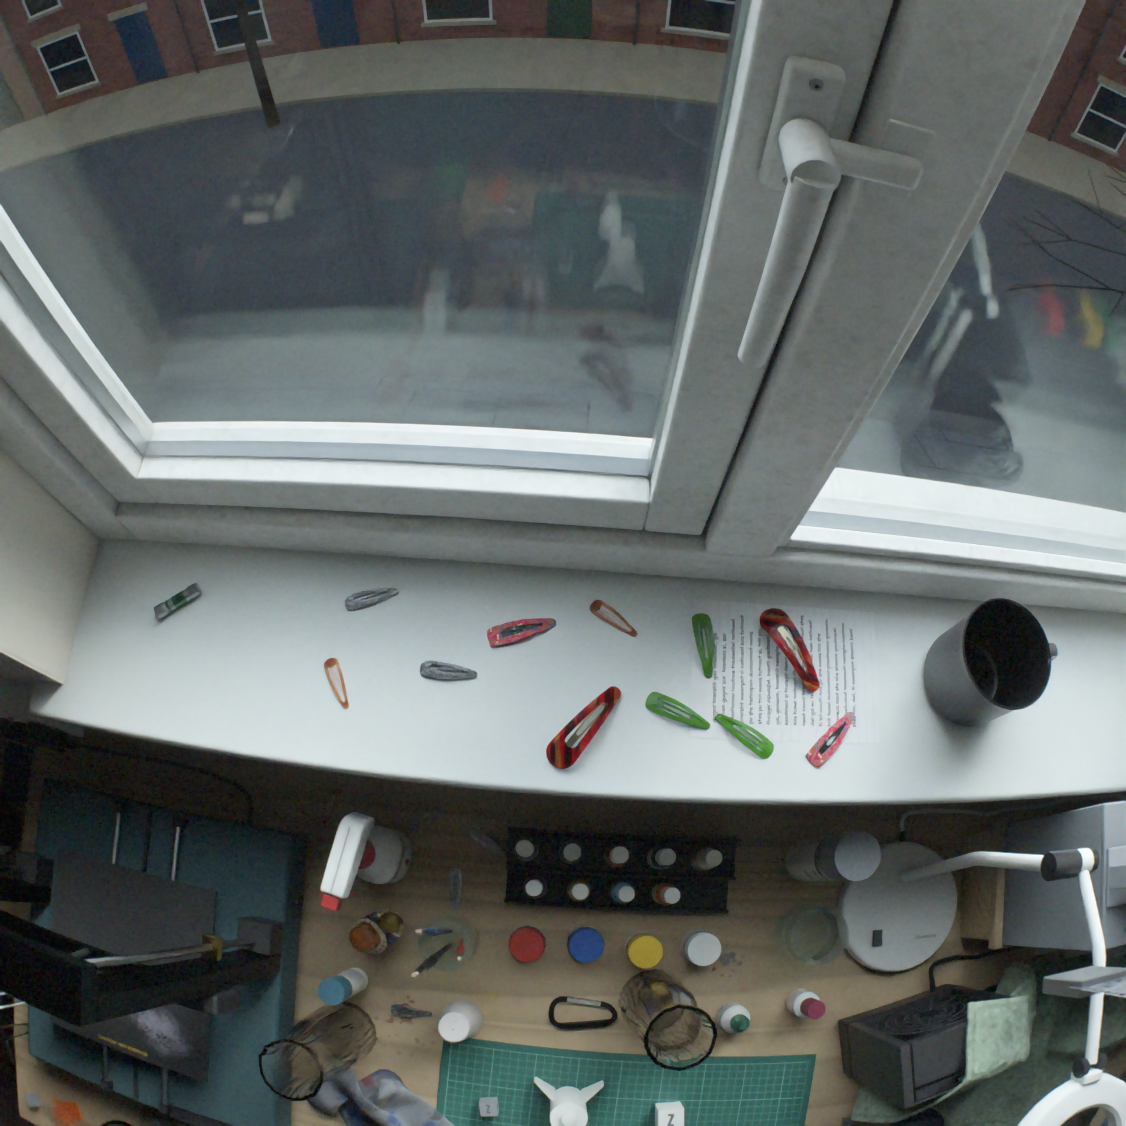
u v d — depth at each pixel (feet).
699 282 1.184
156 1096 2.056
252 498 2.009
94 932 2.193
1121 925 1.669
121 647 2.111
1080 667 2.122
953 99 0.682
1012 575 2.035
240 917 2.258
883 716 2.069
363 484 1.915
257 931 2.238
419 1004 2.496
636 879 2.683
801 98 0.749
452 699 2.079
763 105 0.803
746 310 1.199
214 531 2.131
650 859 2.509
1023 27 0.546
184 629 2.138
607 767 2.016
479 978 2.543
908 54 0.640
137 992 1.348
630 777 2.006
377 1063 2.394
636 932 2.596
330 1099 2.269
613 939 2.608
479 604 2.183
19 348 1.310
